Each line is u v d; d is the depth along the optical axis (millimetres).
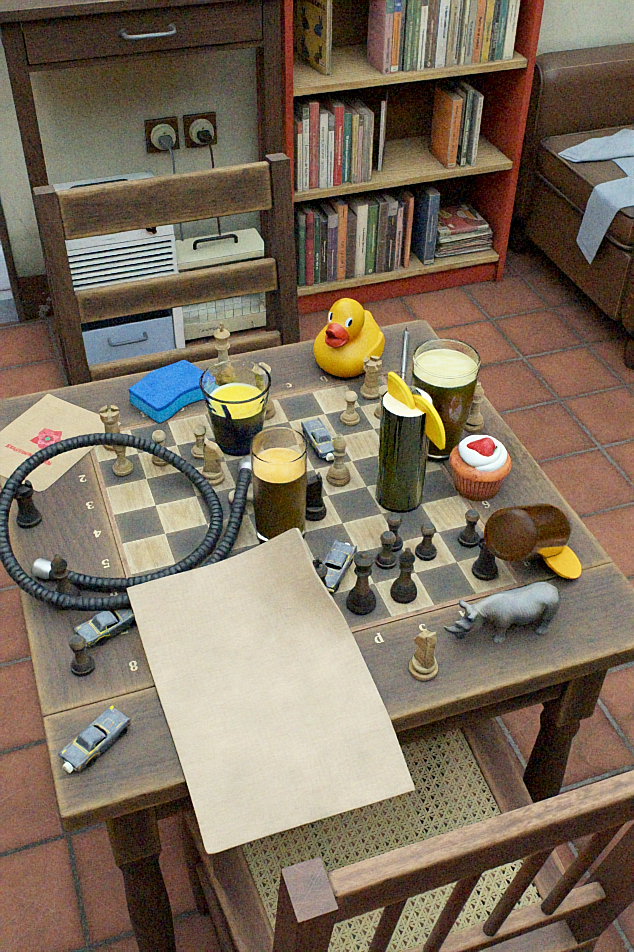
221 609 1087
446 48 2557
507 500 1265
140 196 1513
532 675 1066
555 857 1212
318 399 1414
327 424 1373
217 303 2826
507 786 1281
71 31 2080
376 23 2507
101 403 1401
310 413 1390
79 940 1593
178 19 2136
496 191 2944
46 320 2892
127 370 1650
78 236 1513
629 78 2873
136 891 1157
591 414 2599
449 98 2673
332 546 1179
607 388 2682
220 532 1206
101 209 1504
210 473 1272
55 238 1494
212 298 1636
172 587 1082
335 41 2676
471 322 2909
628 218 2562
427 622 1117
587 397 2652
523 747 1863
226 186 1549
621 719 1911
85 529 1219
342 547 1178
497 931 1001
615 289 2690
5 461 1307
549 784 1333
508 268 3136
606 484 2401
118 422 1367
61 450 1222
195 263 2657
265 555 1090
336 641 1063
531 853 793
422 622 1117
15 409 1389
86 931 1604
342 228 2785
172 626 1071
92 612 1123
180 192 1530
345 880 709
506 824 742
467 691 1049
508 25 2569
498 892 1183
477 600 1142
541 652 1088
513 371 2734
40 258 2793
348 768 989
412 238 2997
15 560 1128
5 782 1797
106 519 1232
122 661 1073
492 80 2828
